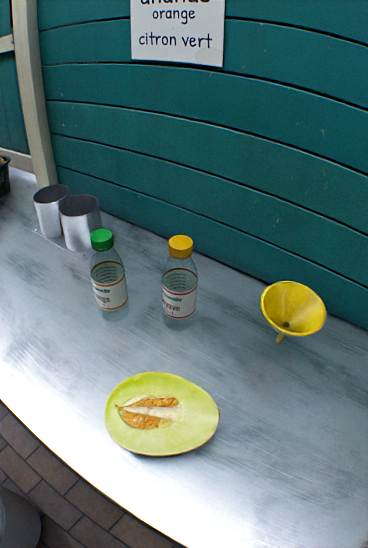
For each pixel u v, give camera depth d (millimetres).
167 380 501
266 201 625
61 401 541
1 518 694
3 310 689
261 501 412
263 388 563
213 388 567
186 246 536
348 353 607
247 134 562
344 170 488
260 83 483
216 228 745
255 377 581
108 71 639
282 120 504
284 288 569
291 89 458
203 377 584
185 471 457
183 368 598
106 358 611
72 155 889
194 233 795
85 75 681
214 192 688
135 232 888
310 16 351
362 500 382
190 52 511
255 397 551
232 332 656
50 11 594
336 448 464
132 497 423
